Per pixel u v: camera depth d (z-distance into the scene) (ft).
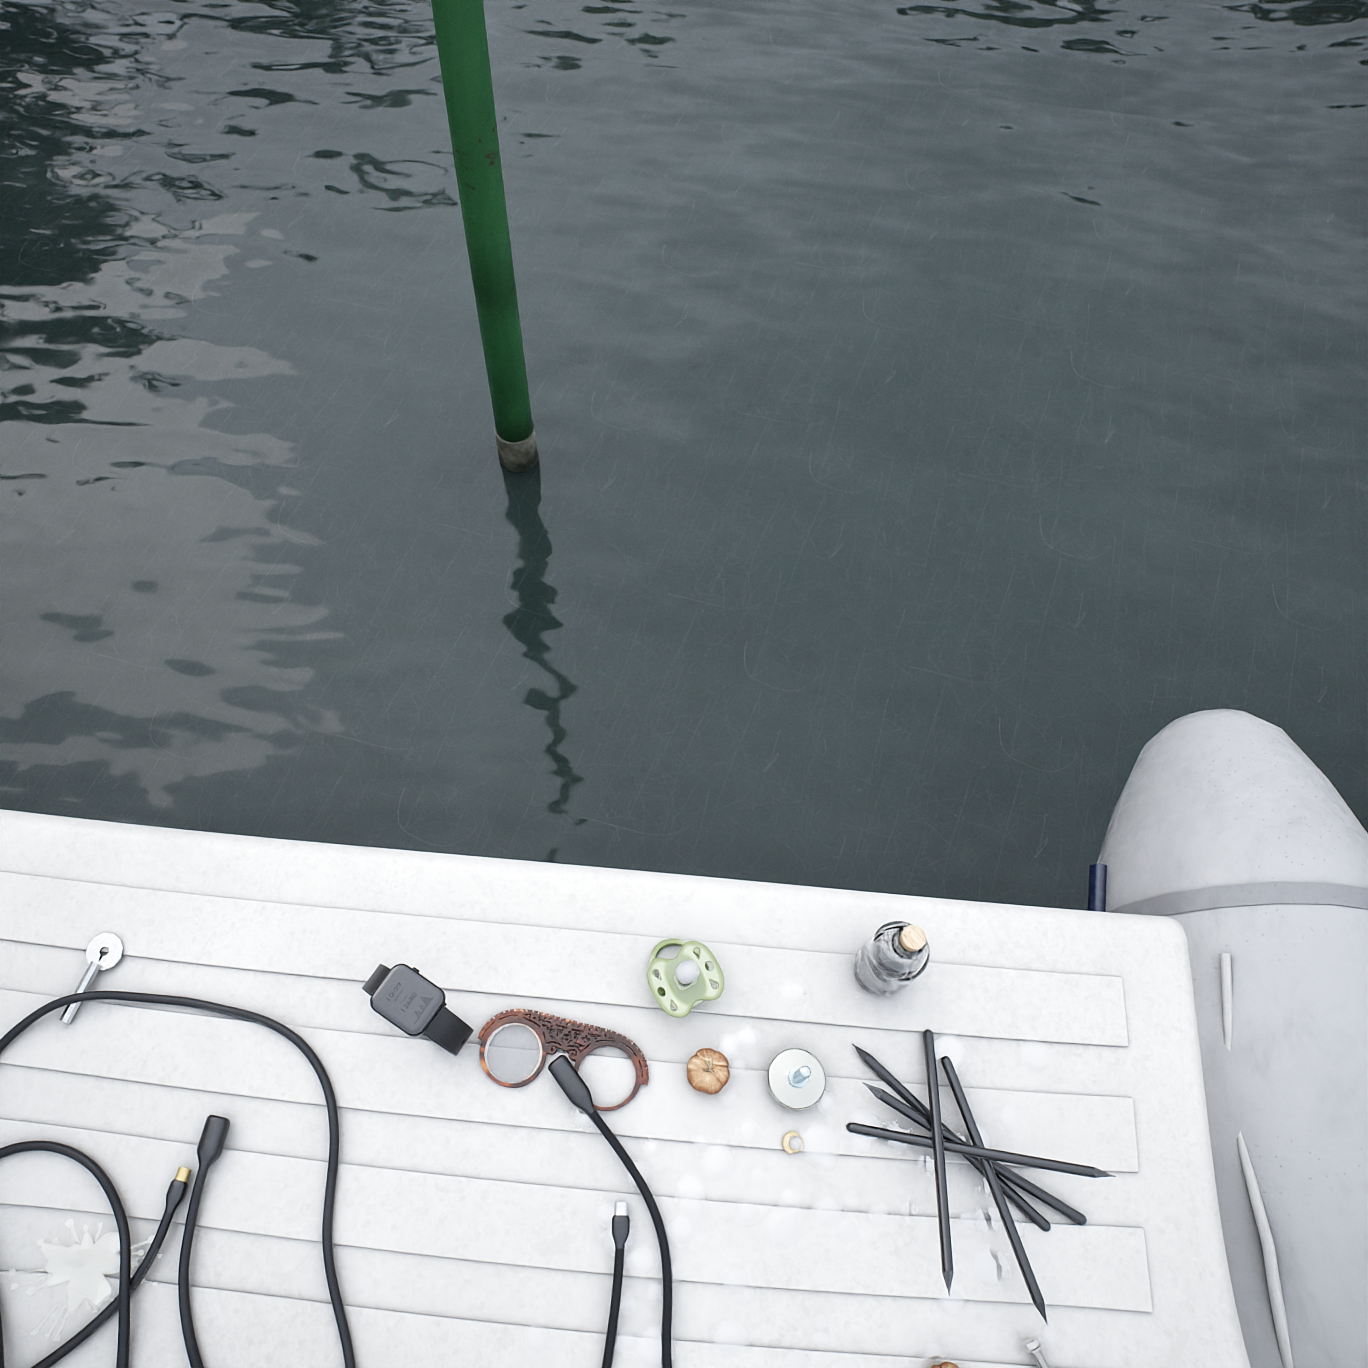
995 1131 2.323
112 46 9.482
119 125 8.956
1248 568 7.101
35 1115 2.277
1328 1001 3.201
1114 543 7.160
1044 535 7.172
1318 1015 3.186
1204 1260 2.213
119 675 6.470
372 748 6.296
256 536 6.977
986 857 6.093
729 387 7.709
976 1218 2.246
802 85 9.435
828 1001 2.447
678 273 8.240
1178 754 3.942
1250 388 7.884
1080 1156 2.300
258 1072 2.334
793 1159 2.295
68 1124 2.272
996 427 7.606
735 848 6.072
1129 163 9.100
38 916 2.477
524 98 9.223
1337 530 7.283
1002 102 9.437
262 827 6.047
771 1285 2.168
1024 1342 2.108
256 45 9.539
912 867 6.052
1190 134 9.342
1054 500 7.314
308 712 6.393
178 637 6.606
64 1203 2.190
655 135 9.024
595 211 8.545
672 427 7.519
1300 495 7.417
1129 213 8.777
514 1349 2.097
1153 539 7.186
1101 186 8.929
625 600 6.834
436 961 2.462
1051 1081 2.385
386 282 8.103
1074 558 7.091
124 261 8.159
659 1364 2.092
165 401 7.496
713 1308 2.153
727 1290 2.170
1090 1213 2.253
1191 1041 2.437
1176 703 6.600
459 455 7.343
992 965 2.506
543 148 8.901
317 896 2.535
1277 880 3.405
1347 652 6.815
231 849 2.584
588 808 6.159
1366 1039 3.144
